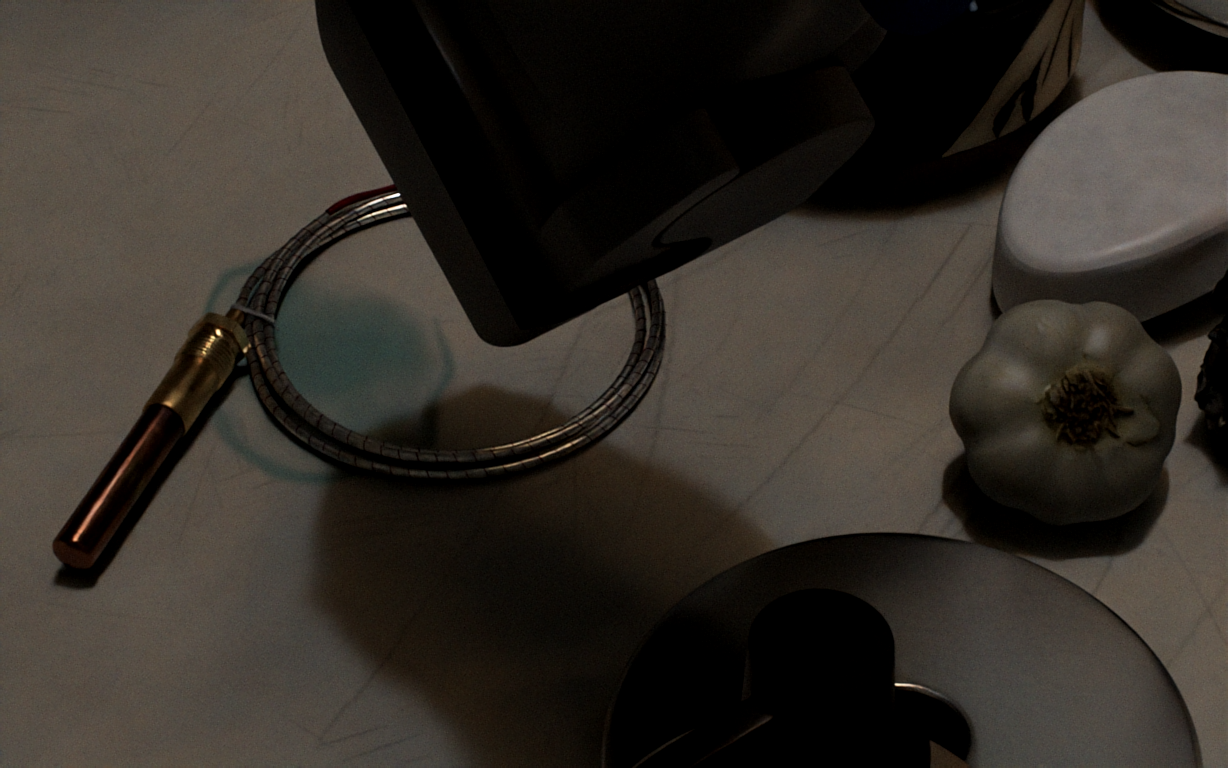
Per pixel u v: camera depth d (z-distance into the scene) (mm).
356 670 572
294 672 572
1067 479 579
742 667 537
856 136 474
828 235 669
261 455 619
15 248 672
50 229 677
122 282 662
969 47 644
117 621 584
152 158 696
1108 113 646
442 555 595
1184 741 524
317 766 554
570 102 447
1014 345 584
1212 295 597
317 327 648
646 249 469
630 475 612
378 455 612
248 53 727
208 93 715
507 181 471
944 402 626
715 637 544
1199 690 564
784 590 553
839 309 650
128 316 653
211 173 691
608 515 603
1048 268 622
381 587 589
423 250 668
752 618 547
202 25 736
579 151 451
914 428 621
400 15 474
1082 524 598
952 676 533
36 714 566
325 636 579
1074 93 707
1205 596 582
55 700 568
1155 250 618
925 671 534
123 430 625
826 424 622
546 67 447
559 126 453
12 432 625
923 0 390
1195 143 637
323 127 703
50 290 660
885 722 348
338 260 666
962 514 601
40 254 670
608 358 639
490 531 600
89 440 623
